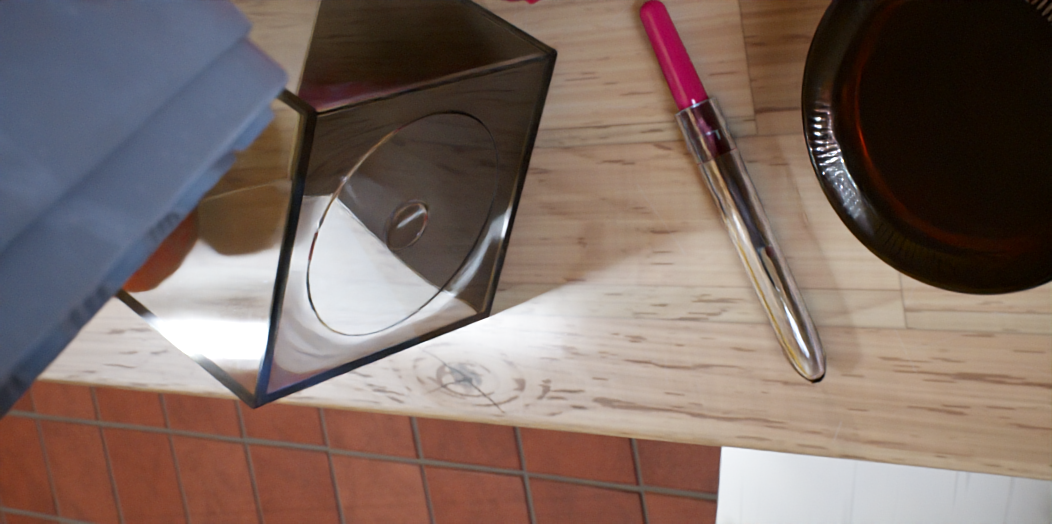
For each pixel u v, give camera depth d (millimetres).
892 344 361
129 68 81
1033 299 337
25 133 71
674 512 1675
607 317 413
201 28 88
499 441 1819
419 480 1923
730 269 384
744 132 372
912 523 494
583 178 407
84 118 75
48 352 68
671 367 404
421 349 462
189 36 86
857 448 374
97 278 71
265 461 2111
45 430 2447
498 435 1817
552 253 420
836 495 509
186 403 2195
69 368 585
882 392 366
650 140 390
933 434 360
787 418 385
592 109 399
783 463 519
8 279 66
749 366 388
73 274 69
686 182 386
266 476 2118
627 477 1706
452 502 1894
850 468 503
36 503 2517
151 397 2245
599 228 408
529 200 421
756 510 531
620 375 415
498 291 436
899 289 357
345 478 2014
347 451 2002
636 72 388
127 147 78
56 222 71
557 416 433
